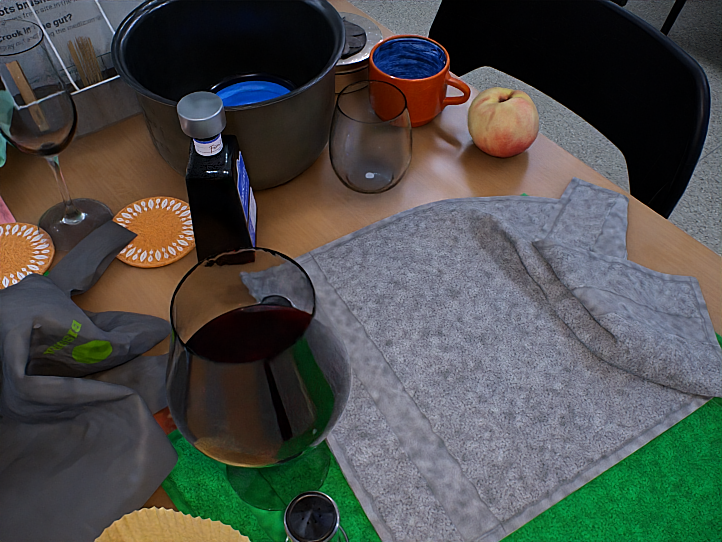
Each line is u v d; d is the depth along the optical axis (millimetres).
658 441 575
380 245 710
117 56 677
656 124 895
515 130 750
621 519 534
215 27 804
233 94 811
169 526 507
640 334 600
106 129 830
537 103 2037
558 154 808
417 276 680
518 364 617
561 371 613
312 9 752
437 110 825
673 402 594
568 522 532
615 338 612
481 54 1088
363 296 664
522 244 675
